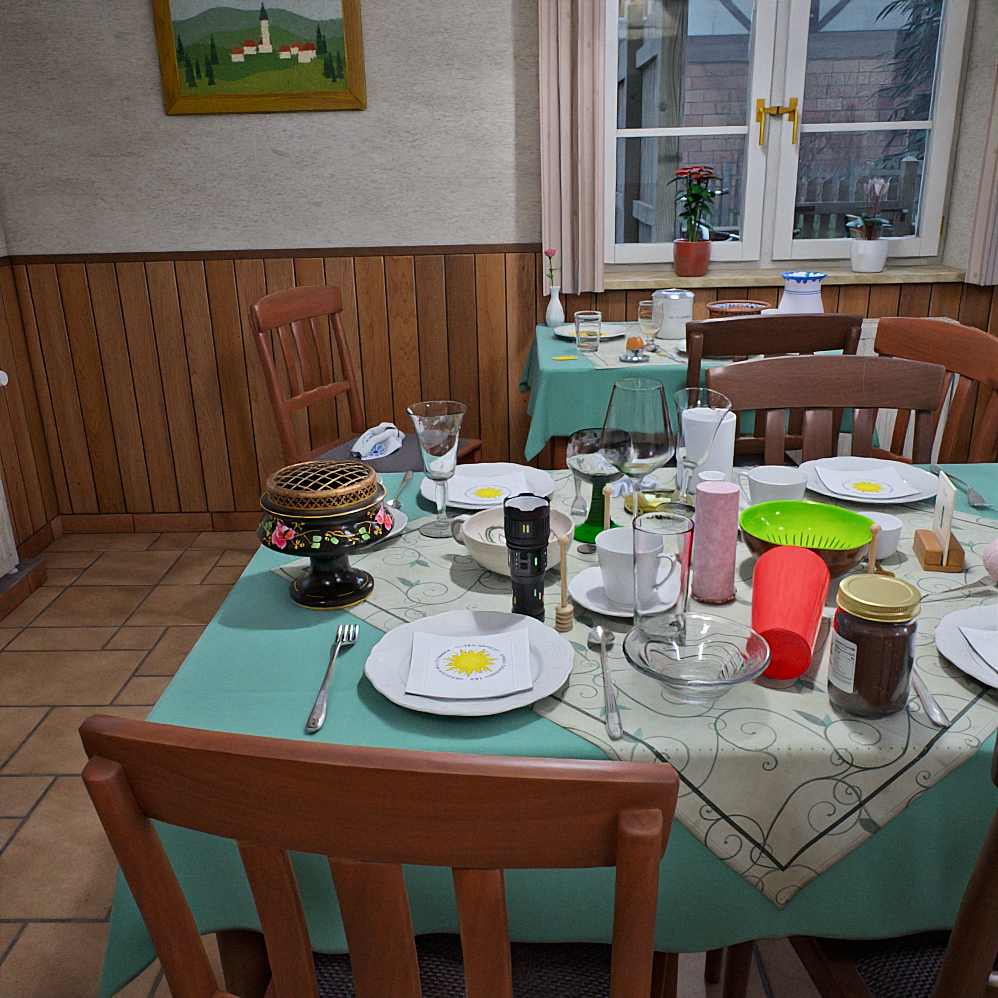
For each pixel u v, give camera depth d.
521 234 3.049
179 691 0.961
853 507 1.397
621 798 0.576
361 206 3.031
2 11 2.865
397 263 3.083
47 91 2.938
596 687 0.946
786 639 0.932
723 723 0.881
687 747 0.850
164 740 0.614
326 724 0.898
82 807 1.972
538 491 1.456
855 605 0.851
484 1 2.824
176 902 0.713
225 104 2.916
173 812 0.647
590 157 2.886
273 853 0.643
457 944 0.994
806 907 0.891
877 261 3.044
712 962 1.500
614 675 0.967
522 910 0.892
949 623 1.014
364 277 3.101
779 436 1.671
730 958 1.274
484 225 3.042
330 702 0.935
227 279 3.114
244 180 3.013
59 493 3.385
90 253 3.097
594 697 0.929
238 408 3.262
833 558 1.087
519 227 3.041
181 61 2.881
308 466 1.175
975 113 2.975
